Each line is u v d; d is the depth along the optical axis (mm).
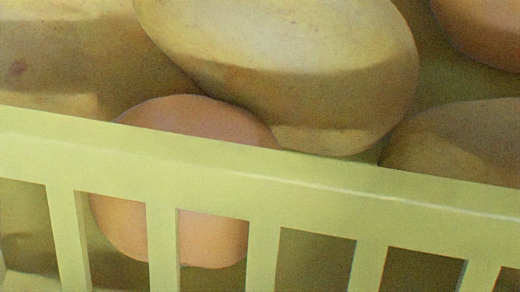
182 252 379
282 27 379
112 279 427
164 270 378
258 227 347
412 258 424
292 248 430
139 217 377
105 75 416
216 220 373
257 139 381
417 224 321
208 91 407
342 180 320
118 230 384
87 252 392
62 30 412
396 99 407
